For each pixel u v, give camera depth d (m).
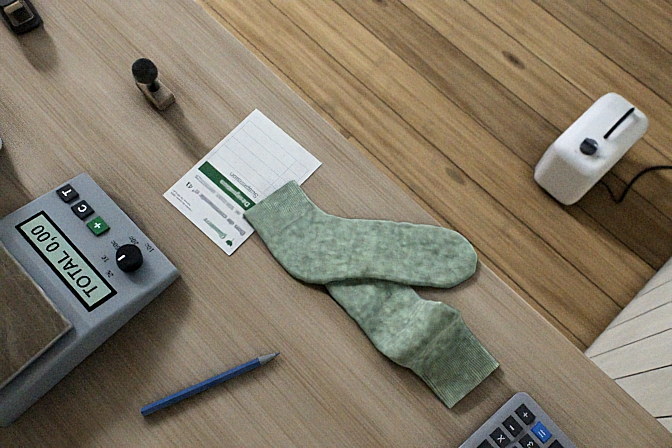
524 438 0.611
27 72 0.769
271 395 0.643
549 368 0.648
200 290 0.679
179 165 0.727
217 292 0.678
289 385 0.646
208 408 0.640
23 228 0.654
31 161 0.731
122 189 0.718
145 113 0.749
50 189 0.719
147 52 0.776
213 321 0.668
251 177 0.720
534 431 0.614
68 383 0.650
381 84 1.787
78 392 0.647
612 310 1.572
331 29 1.847
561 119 1.742
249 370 0.648
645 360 1.054
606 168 1.468
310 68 1.807
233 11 1.872
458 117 1.749
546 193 1.673
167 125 0.743
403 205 0.707
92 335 0.622
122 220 0.681
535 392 0.641
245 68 0.767
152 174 0.724
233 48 0.776
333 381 0.646
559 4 1.862
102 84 0.762
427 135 1.733
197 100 0.754
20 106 0.754
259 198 0.711
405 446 0.626
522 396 0.627
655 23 1.836
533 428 0.615
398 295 0.668
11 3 0.749
